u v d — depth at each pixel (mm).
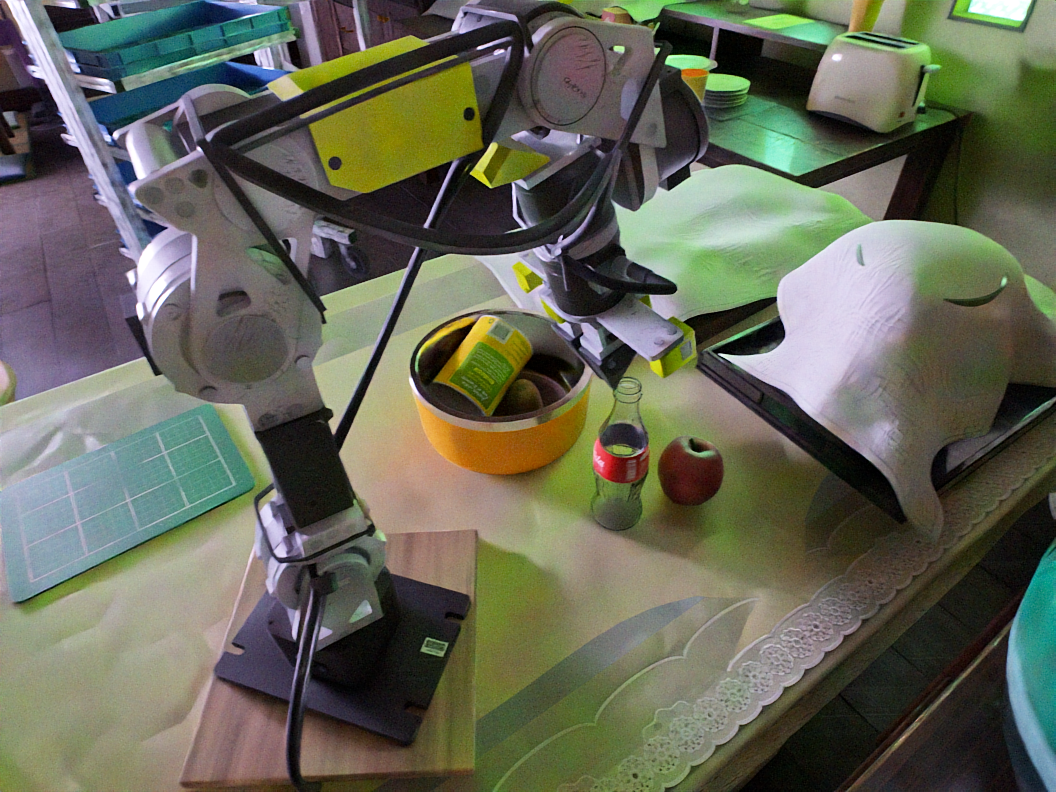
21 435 741
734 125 1571
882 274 592
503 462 644
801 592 563
